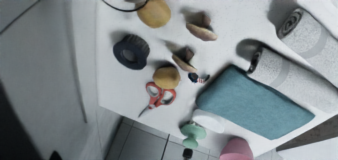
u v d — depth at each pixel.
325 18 0.290
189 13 0.313
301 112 0.458
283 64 0.333
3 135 0.081
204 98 0.447
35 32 0.196
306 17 0.261
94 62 0.417
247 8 0.297
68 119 0.409
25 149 0.086
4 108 0.086
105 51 0.397
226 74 0.389
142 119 0.612
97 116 0.658
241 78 0.387
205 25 0.307
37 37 0.204
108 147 1.136
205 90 0.444
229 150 0.577
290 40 0.275
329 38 0.281
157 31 0.347
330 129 0.674
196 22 0.326
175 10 0.311
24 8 0.160
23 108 0.225
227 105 0.464
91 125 0.620
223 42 0.353
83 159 0.652
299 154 0.773
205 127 0.598
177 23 0.331
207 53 0.377
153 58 0.401
